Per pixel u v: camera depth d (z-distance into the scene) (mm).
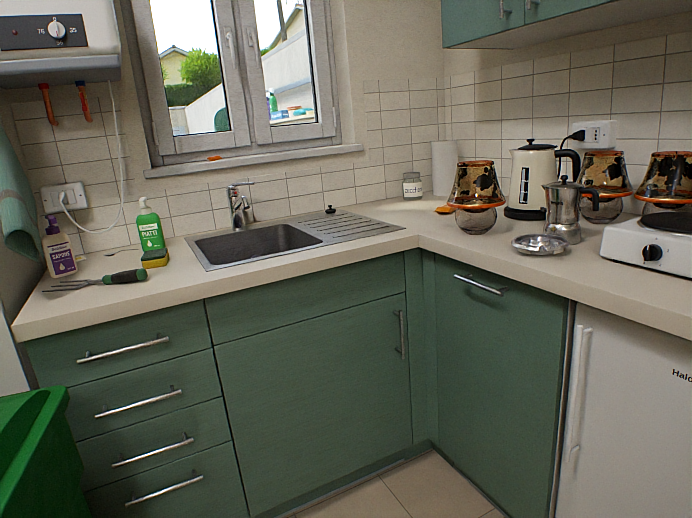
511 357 1090
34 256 1014
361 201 1873
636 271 853
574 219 1042
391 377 1417
